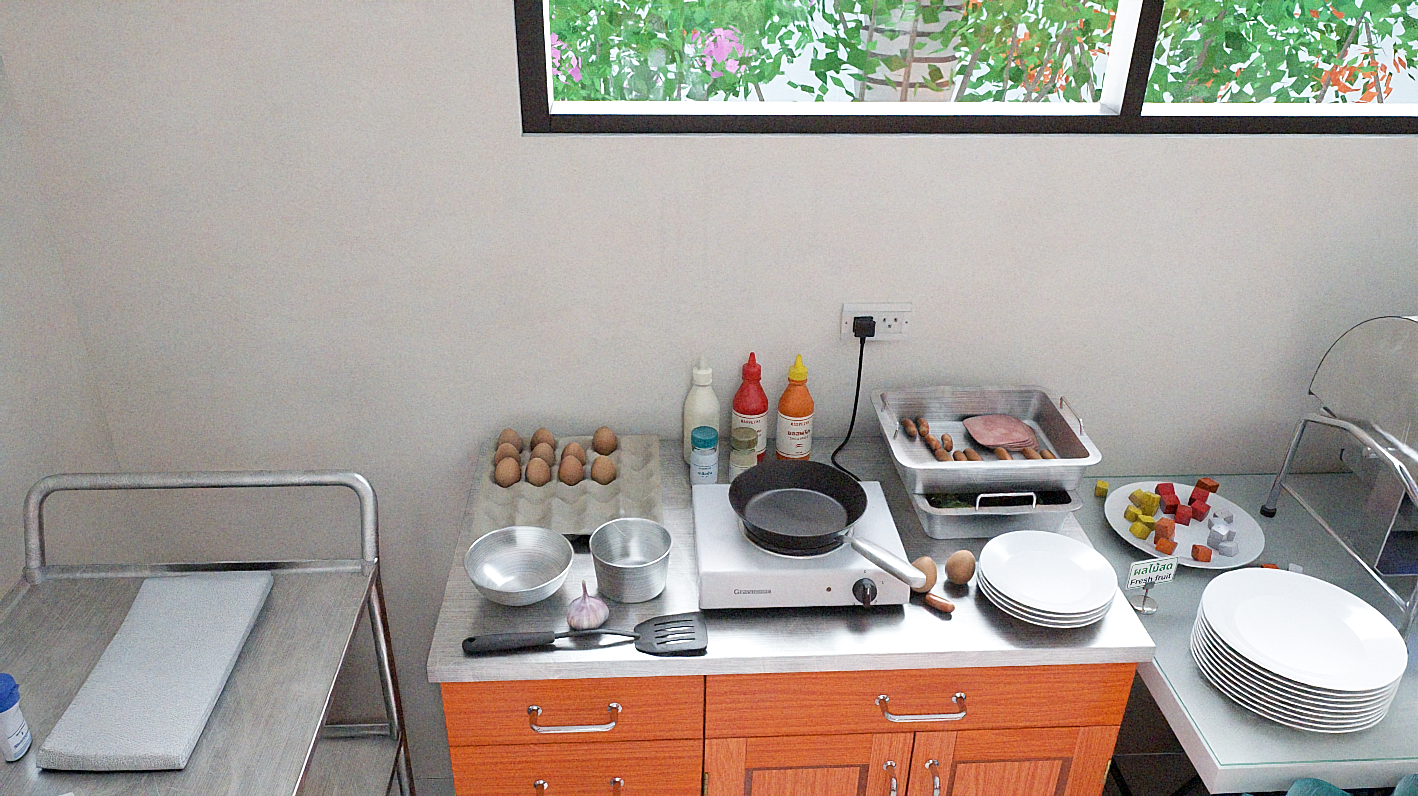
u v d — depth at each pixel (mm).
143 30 1556
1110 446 2002
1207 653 1503
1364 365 1679
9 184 1577
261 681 1359
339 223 1711
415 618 2100
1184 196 1773
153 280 1738
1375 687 1382
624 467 1795
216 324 1781
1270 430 2006
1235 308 1878
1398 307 1896
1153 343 1902
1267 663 1424
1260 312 1885
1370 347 1664
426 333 1811
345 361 1827
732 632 1471
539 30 1607
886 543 1542
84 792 1201
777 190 1727
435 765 2292
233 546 1994
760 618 1498
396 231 1723
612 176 1700
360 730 1716
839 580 1489
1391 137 1747
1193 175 1756
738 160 1700
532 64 1630
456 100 1630
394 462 1928
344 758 1674
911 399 1838
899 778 1572
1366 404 1675
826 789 1584
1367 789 2195
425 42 1587
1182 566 1777
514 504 1699
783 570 1483
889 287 1820
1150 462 2024
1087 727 1545
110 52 1568
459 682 1434
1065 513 1658
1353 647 1475
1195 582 1740
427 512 1983
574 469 1751
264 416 1868
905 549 1647
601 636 1460
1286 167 1759
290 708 1319
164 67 1582
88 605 1484
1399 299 1889
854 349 1873
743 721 1499
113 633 1434
